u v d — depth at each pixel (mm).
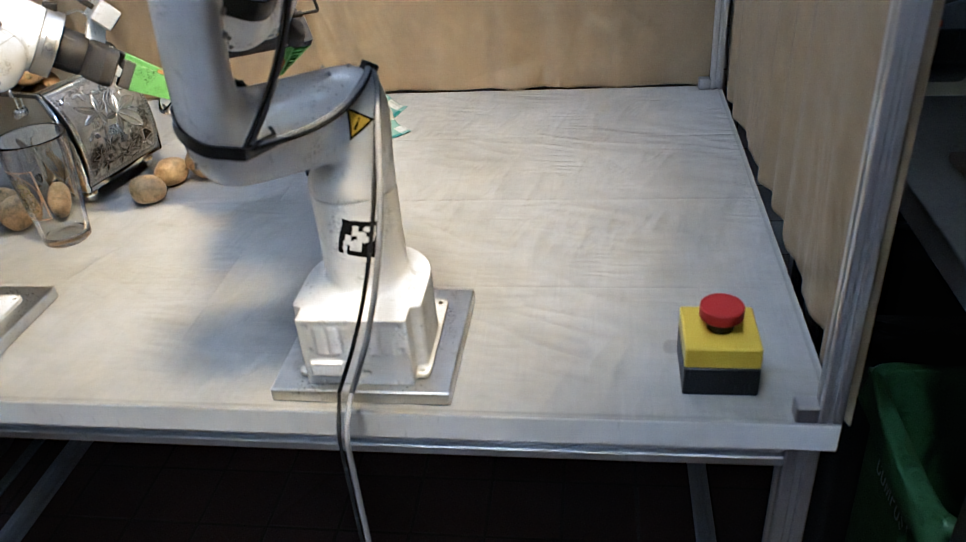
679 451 766
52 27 912
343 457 742
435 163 1235
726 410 736
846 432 1421
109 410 808
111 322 928
